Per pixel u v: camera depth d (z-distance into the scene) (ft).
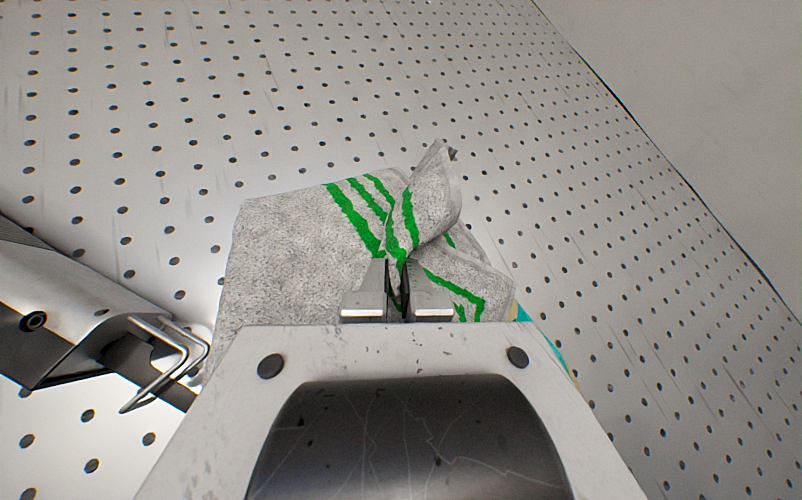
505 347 0.212
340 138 0.644
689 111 0.871
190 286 0.445
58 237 0.426
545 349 0.215
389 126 0.698
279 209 0.449
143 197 0.482
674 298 0.705
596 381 0.556
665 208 0.851
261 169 0.561
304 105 0.662
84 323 0.299
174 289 0.438
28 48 0.541
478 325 0.231
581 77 1.057
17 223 0.419
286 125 0.621
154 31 0.637
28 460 0.325
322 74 0.714
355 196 0.502
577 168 0.820
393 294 0.347
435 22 0.954
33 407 0.344
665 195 0.880
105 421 0.357
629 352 0.604
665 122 0.940
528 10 1.184
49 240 0.421
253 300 0.353
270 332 0.200
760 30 0.686
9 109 0.484
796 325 0.787
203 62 0.635
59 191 0.452
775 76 0.686
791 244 0.769
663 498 0.495
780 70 0.675
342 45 0.781
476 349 0.207
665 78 0.907
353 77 0.739
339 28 0.809
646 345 0.623
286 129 0.630
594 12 1.019
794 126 0.690
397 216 0.371
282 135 0.607
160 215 0.477
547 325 0.580
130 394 0.374
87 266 0.420
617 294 0.662
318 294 0.410
